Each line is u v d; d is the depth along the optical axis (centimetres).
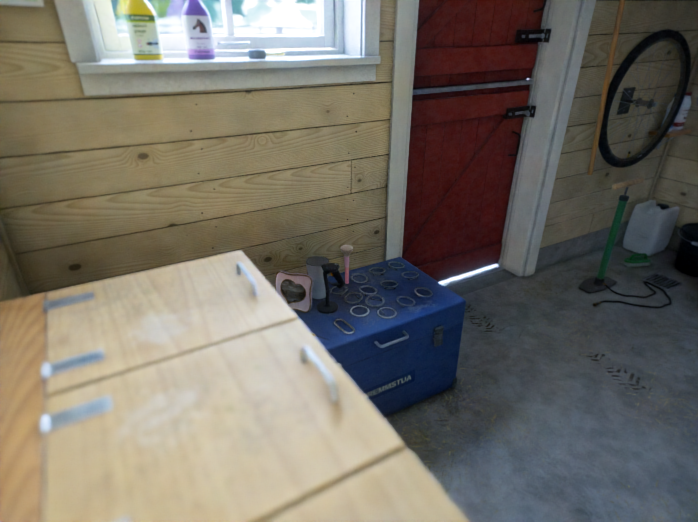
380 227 211.8
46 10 124.6
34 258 146.1
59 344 93.3
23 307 105.7
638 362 212.7
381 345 157.0
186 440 71.8
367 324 161.9
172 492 64.0
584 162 269.6
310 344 93.1
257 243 183.0
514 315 245.9
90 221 149.7
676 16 257.2
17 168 134.8
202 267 122.6
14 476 66.9
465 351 218.5
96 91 135.6
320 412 76.8
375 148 193.2
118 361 88.6
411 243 248.2
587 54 234.6
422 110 215.8
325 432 73.1
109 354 90.4
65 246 149.1
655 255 310.5
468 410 185.2
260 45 168.2
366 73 176.0
